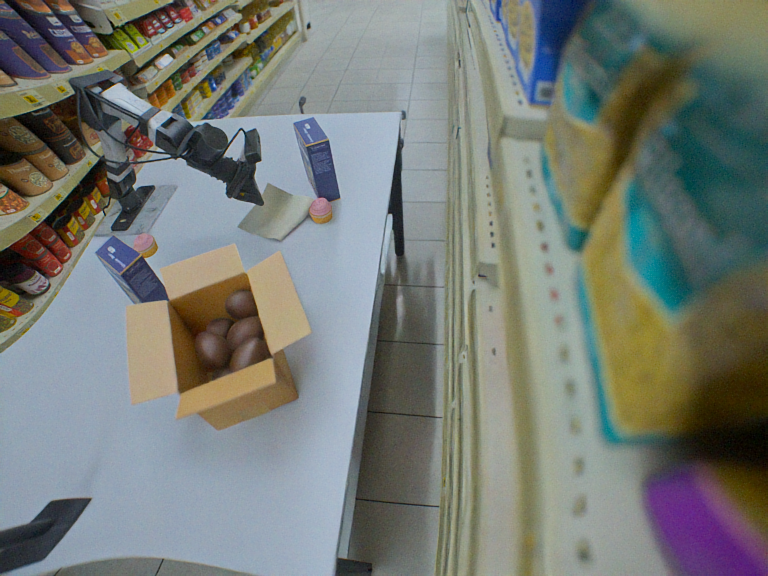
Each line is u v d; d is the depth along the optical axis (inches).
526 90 16.81
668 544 6.36
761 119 5.34
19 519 24.97
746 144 5.30
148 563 44.85
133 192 43.47
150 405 29.51
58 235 60.39
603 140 9.40
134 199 43.82
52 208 53.36
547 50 14.41
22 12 55.88
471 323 24.81
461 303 34.52
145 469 26.09
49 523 23.78
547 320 10.92
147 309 26.73
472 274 24.71
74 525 24.10
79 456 26.79
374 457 52.76
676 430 7.17
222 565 21.89
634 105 8.15
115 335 34.08
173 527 23.42
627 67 8.15
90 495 25.01
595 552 7.15
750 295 4.56
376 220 41.12
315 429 27.68
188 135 32.03
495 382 31.40
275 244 39.93
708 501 6.04
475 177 28.30
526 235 12.98
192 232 42.13
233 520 23.87
